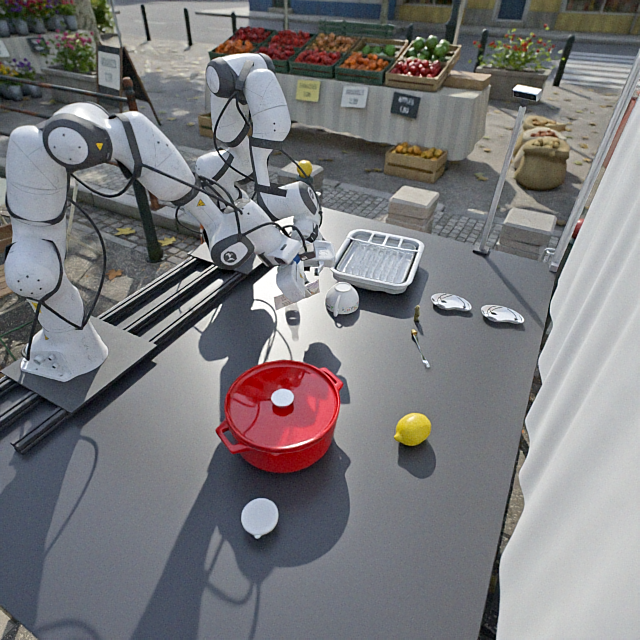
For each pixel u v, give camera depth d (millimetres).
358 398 1206
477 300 1583
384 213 3727
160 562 863
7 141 4988
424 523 935
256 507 913
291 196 1323
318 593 826
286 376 1098
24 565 855
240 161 1529
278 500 969
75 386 1170
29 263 947
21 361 1240
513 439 1110
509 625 725
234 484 996
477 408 1187
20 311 2754
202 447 1072
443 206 3867
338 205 3836
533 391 2318
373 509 957
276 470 980
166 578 841
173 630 776
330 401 1037
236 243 1062
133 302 1491
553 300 1541
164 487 987
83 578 839
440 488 1000
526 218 2521
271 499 970
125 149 904
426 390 1234
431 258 1812
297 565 864
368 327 1449
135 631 774
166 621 787
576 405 805
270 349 1354
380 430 1123
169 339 1381
